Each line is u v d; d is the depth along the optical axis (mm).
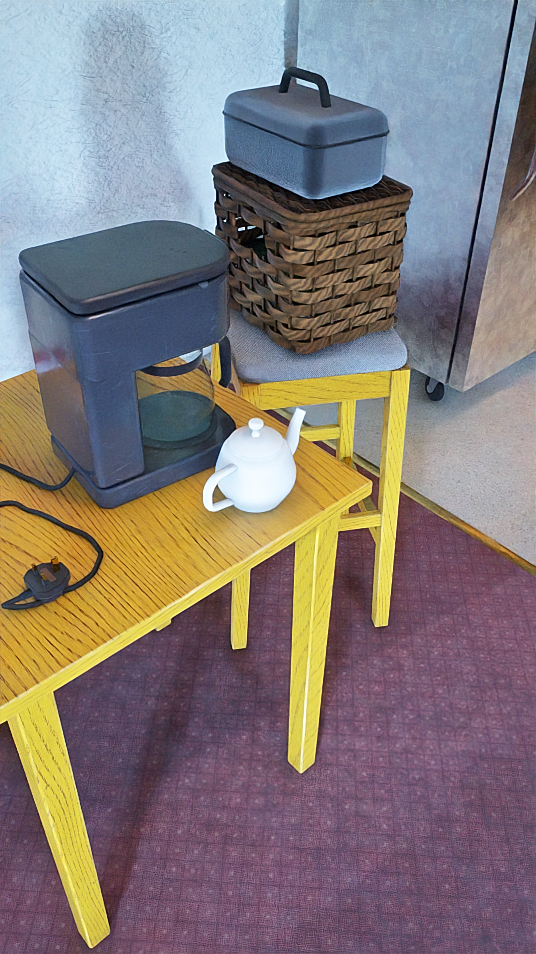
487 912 1426
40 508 1121
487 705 1760
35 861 1484
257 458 1065
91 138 2199
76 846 1173
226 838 1522
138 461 1099
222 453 1091
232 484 1081
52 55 2020
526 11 1852
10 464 1196
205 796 1587
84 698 1760
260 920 1410
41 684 895
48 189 2190
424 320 2472
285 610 1965
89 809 1563
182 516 1112
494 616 1958
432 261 2354
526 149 2073
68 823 1128
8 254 2201
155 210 2453
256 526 1099
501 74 1962
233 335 1514
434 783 1615
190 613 1953
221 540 1076
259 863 1487
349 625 1931
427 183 2253
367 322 1471
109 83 2159
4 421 1281
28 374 1390
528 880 1470
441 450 2473
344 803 1579
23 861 1484
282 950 1373
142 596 997
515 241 2257
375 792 1598
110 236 1064
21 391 1349
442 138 2157
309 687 1451
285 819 1553
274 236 1345
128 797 1583
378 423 2580
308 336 1423
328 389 1493
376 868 1483
